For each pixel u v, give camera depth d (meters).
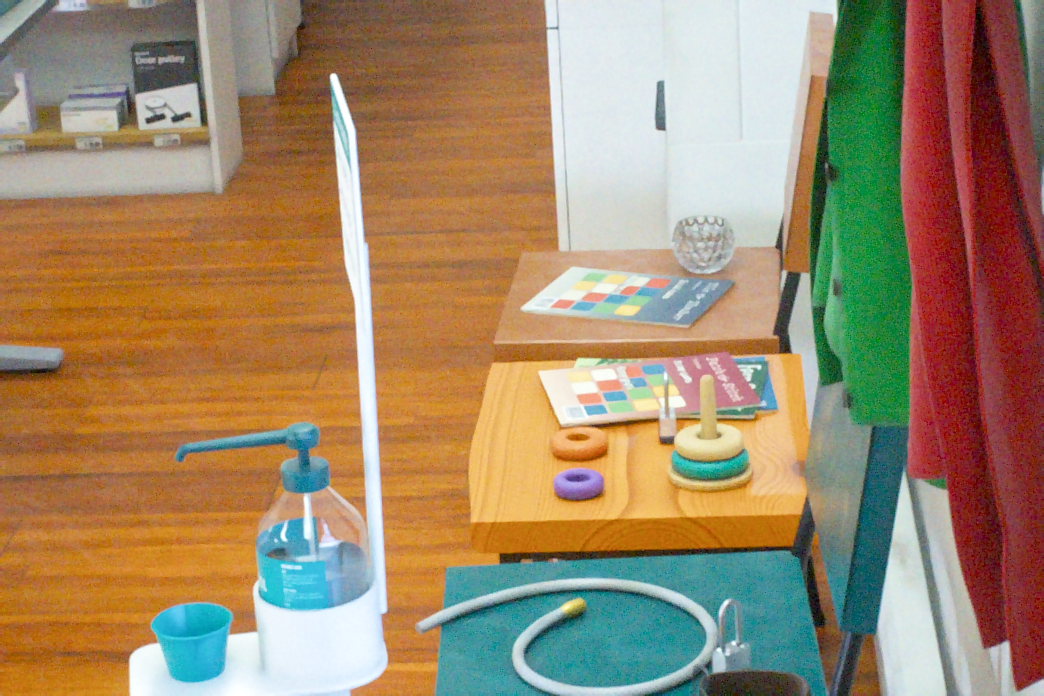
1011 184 1.917
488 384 3.645
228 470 4.611
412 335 5.226
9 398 5.017
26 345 5.302
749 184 4.299
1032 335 1.952
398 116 6.848
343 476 4.555
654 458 3.358
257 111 6.982
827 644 3.843
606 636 2.884
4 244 5.971
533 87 7.056
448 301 5.412
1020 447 1.975
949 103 1.876
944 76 1.923
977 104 1.903
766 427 3.436
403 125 6.759
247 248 5.836
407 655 3.887
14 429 4.860
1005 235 1.923
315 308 5.418
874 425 2.349
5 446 4.781
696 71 4.240
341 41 7.702
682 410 3.475
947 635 3.430
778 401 3.522
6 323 5.441
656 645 2.856
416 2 8.148
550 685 2.758
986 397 1.934
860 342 2.324
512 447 3.421
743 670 2.523
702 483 3.242
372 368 1.765
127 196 6.284
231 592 4.131
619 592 2.988
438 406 4.847
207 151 6.244
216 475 4.592
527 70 7.238
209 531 4.363
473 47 7.534
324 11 8.101
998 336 1.944
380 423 4.783
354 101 7.023
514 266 5.606
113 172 6.278
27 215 6.181
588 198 4.728
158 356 5.195
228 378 5.053
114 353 5.226
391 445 4.678
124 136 6.218
